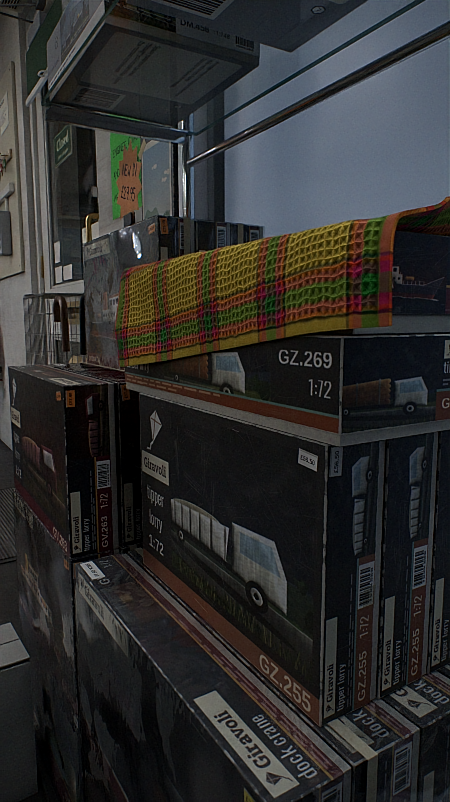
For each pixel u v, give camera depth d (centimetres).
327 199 103.3
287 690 44.7
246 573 48.7
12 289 306.2
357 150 96.1
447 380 42.1
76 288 223.6
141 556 71.8
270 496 44.7
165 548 63.4
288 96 110.6
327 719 41.7
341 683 42.0
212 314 49.3
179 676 47.5
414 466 43.5
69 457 70.3
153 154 120.3
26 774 91.7
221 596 52.9
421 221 38.0
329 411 37.7
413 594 45.3
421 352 40.2
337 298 36.0
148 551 67.9
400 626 44.9
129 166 91.0
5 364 340.6
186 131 107.8
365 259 34.3
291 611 43.4
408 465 43.1
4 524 215.1
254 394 45.3
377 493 41.7
